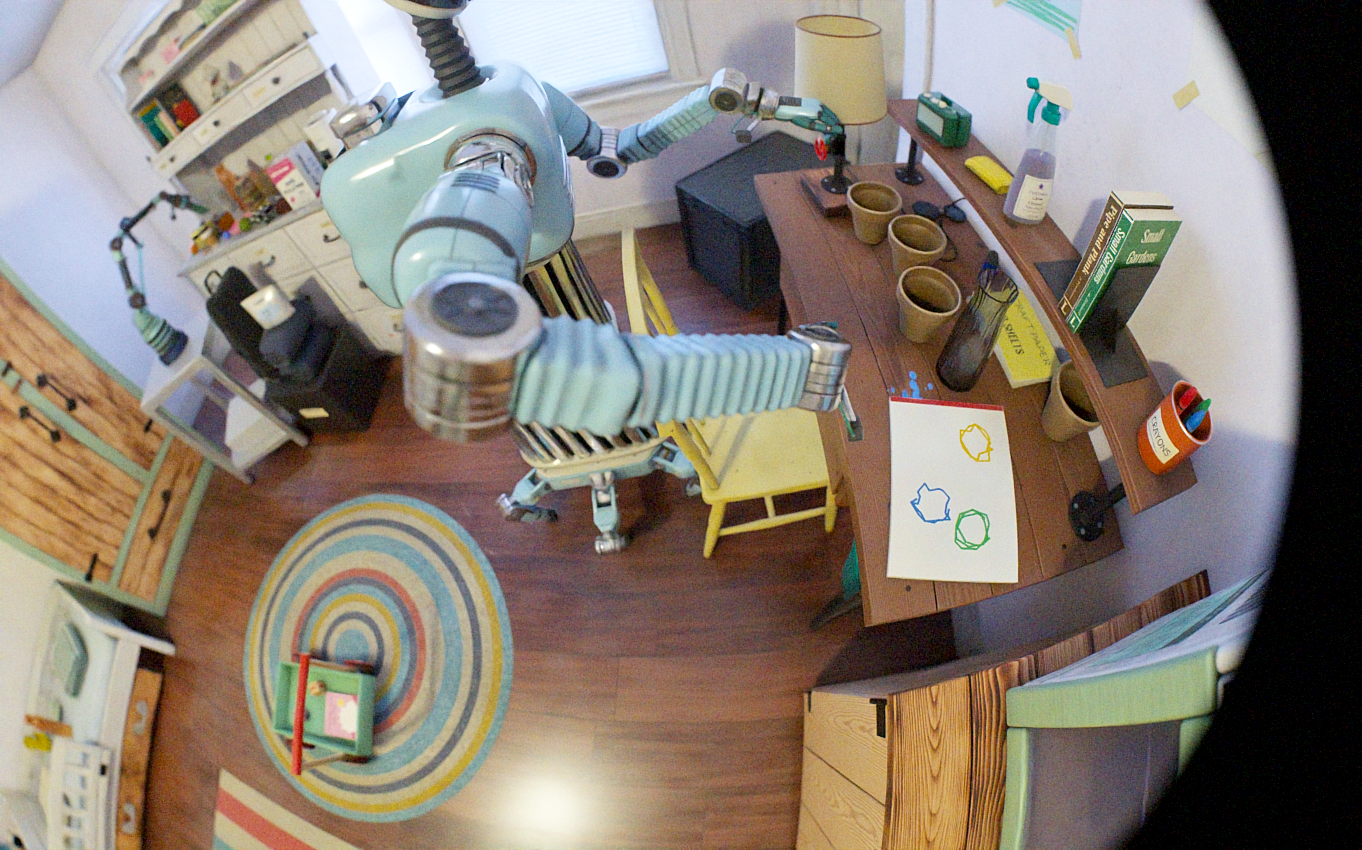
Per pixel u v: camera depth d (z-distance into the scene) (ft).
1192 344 0.660
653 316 2.869
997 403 1.741
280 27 4.490
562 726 3.491
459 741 3.603
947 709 0.970
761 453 3.070
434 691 3.993
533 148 1.843
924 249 2.292
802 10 4.210
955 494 1.595
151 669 4.928
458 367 0.895
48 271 5.365
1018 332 1.807
